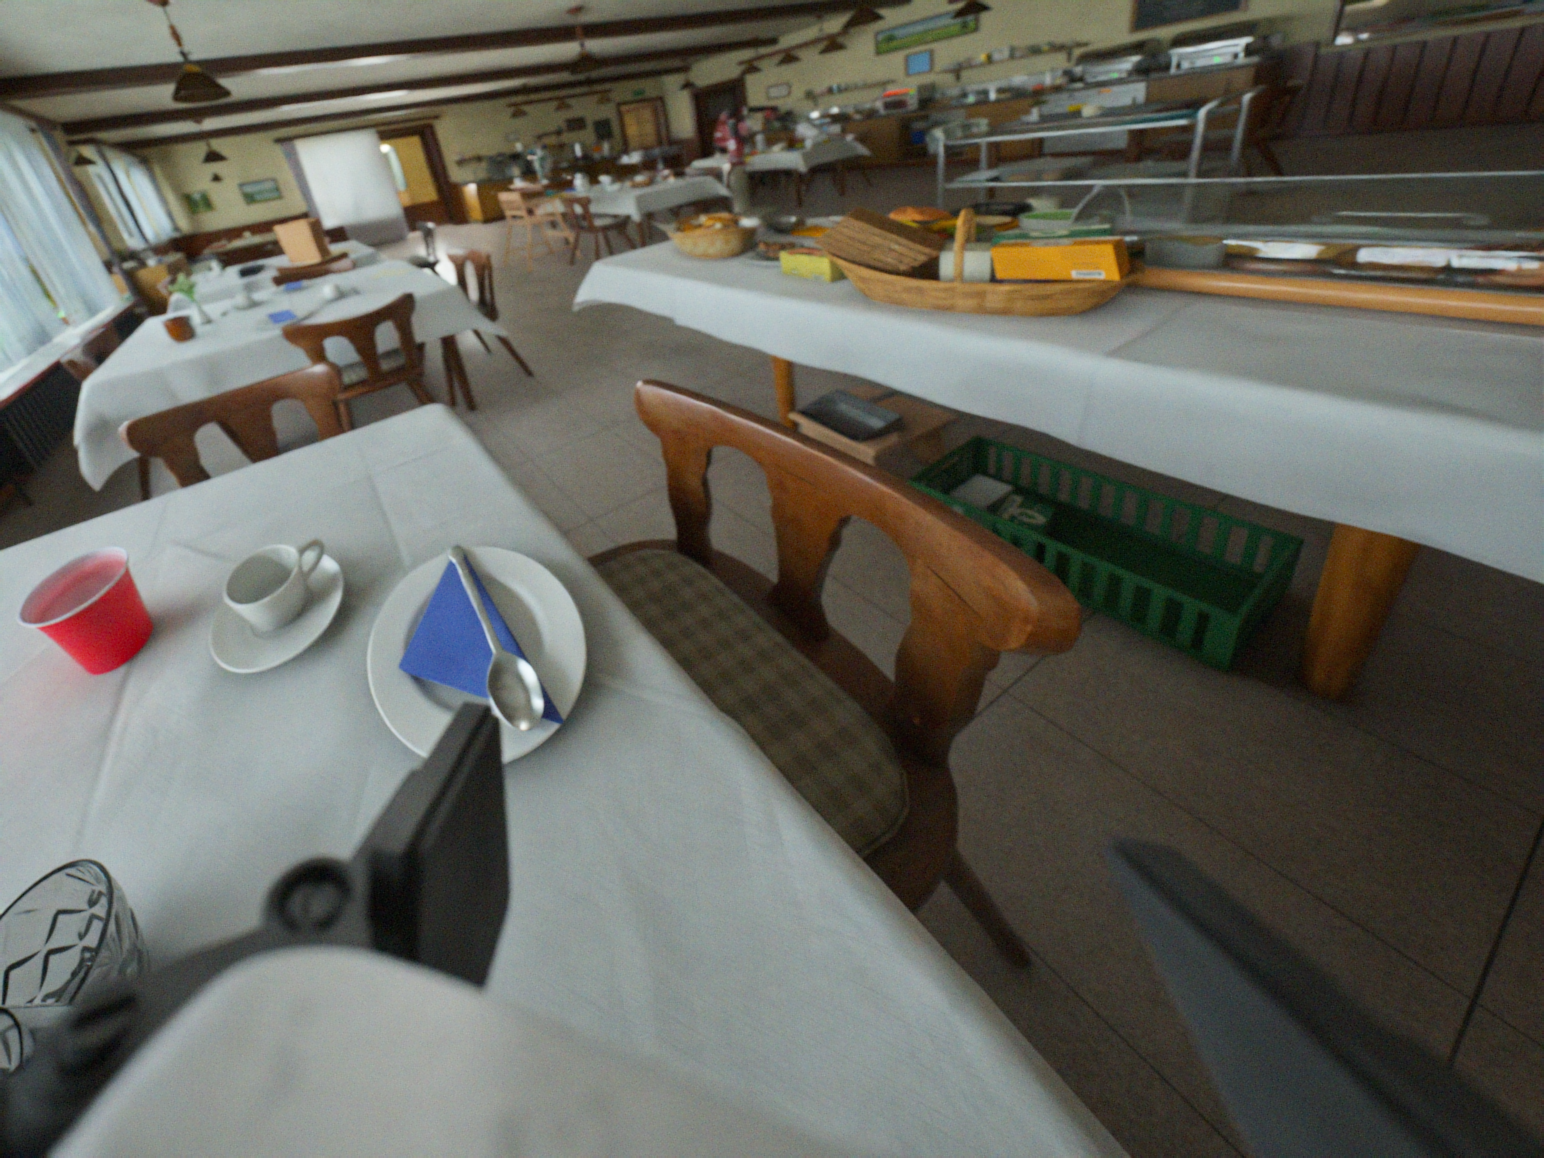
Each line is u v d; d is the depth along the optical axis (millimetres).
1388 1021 481
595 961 258
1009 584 367
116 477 1994
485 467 694
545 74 6068
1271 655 773
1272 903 557
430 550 560
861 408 1284
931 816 438
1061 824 642
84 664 471
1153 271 837
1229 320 716
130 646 488
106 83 3178
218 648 468
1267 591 783
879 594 977
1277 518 982
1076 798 662
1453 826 585
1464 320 625
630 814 311
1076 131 2205
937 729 450
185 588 570
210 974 54
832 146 4660
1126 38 4513
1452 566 847
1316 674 709
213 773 376
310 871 61
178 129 5804
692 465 710
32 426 2012
